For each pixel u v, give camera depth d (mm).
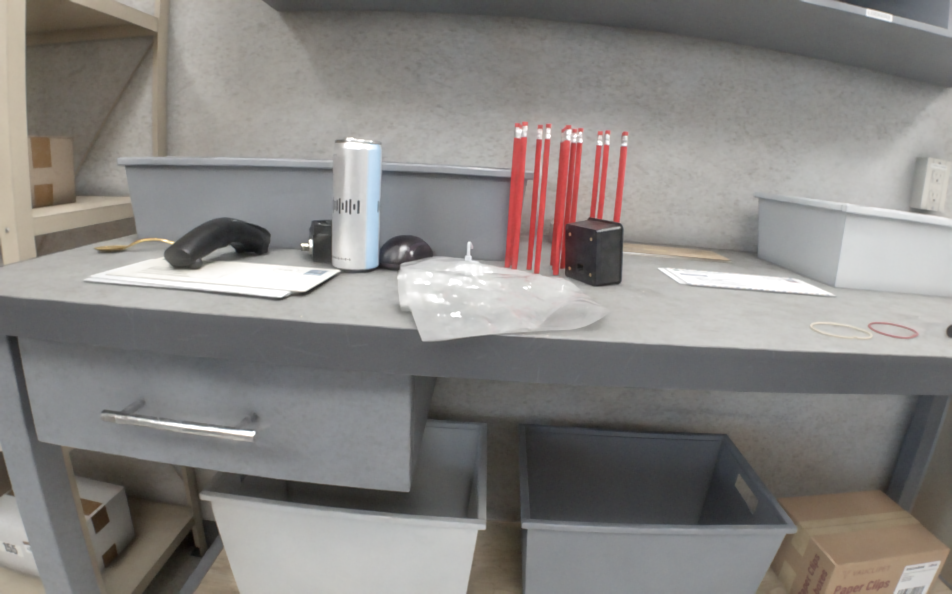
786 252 879
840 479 1209
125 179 1052
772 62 976
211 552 1026
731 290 659
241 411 497
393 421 496
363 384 487
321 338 429
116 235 1082
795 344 444
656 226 1063
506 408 1165
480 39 981
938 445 1160
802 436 1178
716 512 1023
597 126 1018
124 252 656
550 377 435
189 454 511
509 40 980
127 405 499
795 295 657
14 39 601
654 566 800
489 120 1019
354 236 600
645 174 1038
